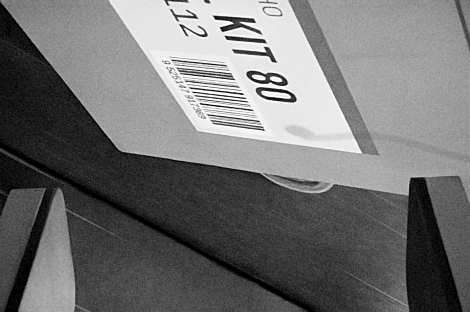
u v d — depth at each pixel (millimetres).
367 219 402
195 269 490
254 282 500
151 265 482
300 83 264
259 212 433
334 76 255
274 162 306
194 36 263
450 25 222
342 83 257
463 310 126
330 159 292
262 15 244
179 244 490
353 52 244
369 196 385
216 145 310
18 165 470
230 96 282
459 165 270
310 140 287
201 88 284
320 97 266
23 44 382
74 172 469
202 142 312
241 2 243
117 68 292
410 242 160
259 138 297
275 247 458
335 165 294
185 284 486
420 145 268
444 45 229
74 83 309
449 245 139
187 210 459
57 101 412
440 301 132
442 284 131
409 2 221
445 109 250
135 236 482
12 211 151
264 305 498
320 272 464
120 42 279
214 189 430
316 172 302
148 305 476
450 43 228
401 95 252
